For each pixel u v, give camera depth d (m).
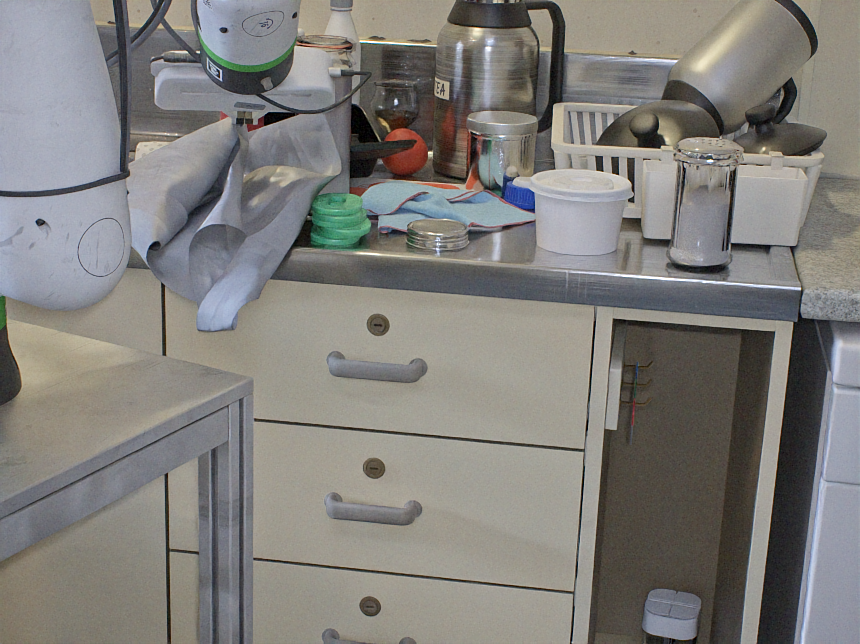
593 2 2.187
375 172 2.142
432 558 1.846
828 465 1.692
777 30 2.035
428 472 1.813
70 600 1.943
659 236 1.827
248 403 1.504
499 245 1.795
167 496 1.888
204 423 1.447
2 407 1.404
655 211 1.816
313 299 1.771
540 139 2.245
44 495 1.261
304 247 1.737
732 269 1.734
